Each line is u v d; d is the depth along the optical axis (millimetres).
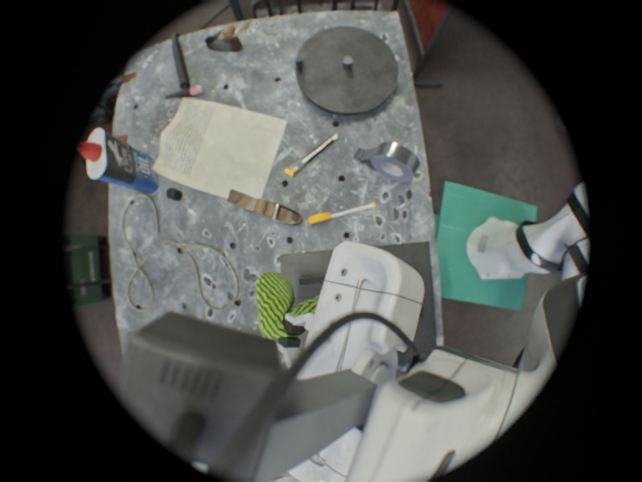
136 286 509
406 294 158
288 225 518
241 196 449
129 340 53
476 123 1402
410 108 530
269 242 516
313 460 151
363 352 153
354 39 492
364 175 523
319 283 493
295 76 530
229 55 531
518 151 1400
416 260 510
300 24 536
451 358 121
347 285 184
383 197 522
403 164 429
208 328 79
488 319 1360
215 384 58
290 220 518
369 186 522
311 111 527
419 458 65
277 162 522
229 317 509
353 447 136
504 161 1396
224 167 520
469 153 1394
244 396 60
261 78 529
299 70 483
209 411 57
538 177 1395
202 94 527
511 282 657
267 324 238
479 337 1355
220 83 528
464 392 86
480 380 98
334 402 94
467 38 1427
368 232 519
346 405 104
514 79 1420
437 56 1417
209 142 522
